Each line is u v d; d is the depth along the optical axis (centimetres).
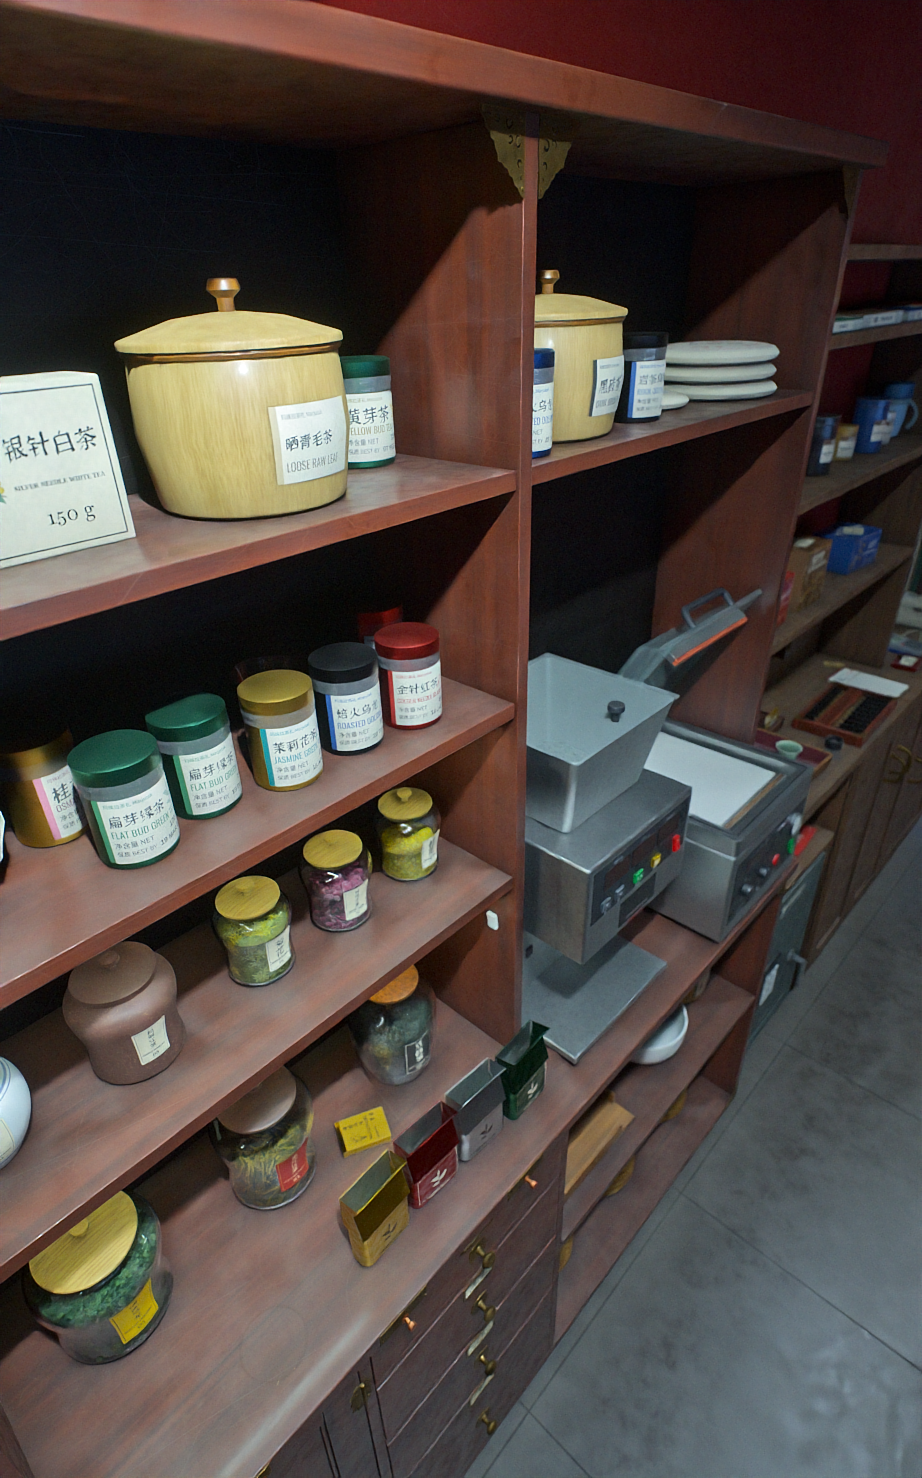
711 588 153.4
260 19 46.6
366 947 98.2
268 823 75.3
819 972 253.1
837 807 211.8
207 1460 84.6
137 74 50.7
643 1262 180.2
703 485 146.4
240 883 90.1
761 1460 149.5
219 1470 83.8
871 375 208.9
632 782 120.7
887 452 187.5
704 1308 171.8
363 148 78.7
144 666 85.0
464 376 81.1
